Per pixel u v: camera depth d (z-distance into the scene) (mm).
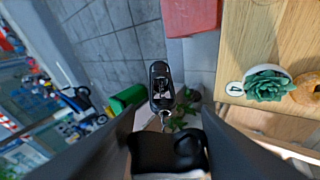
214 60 961
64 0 1684
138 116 888
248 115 519
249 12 224
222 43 280
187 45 1021
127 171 702
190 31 546
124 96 1453
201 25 507
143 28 1182
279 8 200
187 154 74
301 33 201
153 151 72
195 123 1195
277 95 205
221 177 63
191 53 1041
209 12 465
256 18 223
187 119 1268
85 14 1586
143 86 1693
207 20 484
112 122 69
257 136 316
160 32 1100
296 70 231
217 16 460
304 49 209
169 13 555
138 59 1477
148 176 65
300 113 265
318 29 188
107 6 1289
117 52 1646
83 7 1533
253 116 509
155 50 1249
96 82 2727
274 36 223
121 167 74
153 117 846
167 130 1092
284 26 208
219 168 66
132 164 68
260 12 216
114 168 65
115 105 1419
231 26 252
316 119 254
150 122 821
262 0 206
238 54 273
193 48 1006
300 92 226
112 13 1304
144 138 78
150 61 1378
